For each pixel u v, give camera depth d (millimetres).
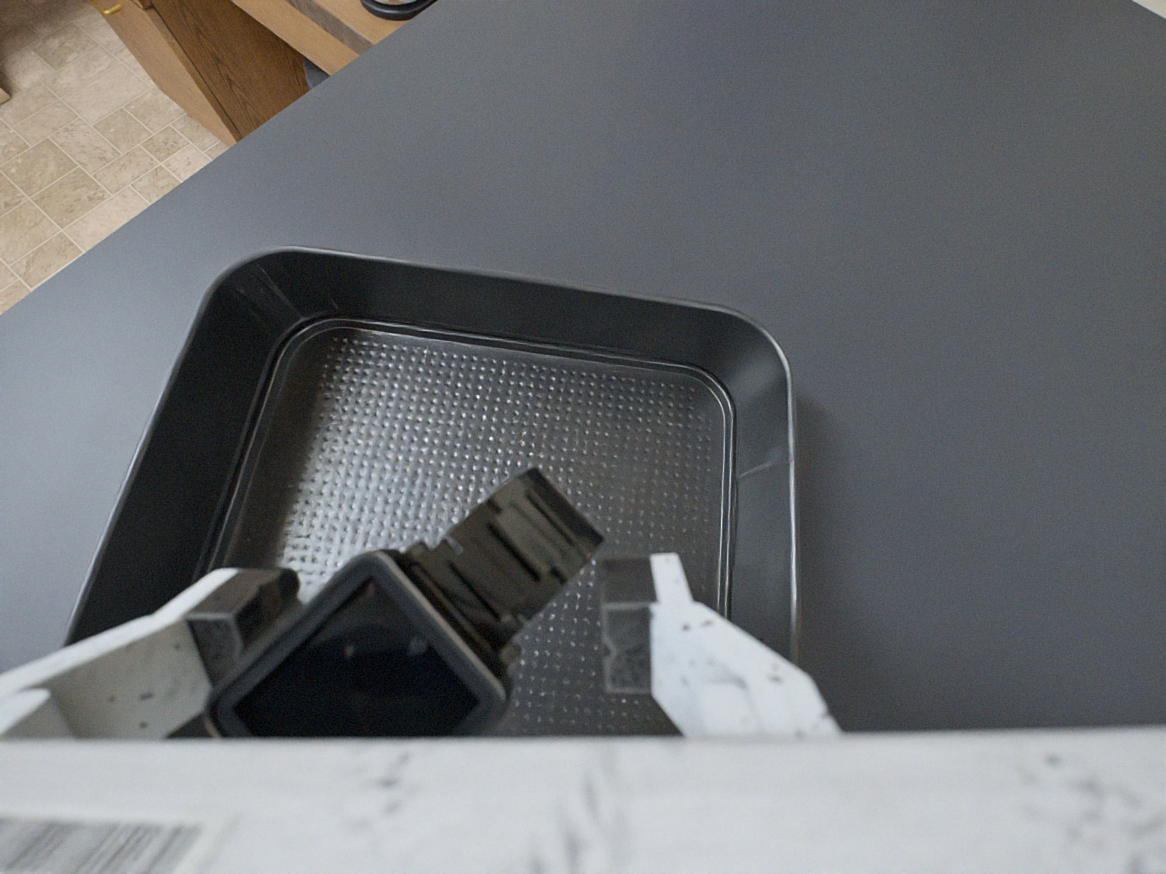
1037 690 224
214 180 279
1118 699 225
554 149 300
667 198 294
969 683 223
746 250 286
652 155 303
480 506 77
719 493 242
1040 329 283
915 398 264
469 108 305
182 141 1335
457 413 246
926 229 299
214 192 276
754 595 198
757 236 290
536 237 280
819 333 273
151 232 267
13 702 62
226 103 1069
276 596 91
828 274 285
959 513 247
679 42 333
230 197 276
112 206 1262
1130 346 283
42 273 1196
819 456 251
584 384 255
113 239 264
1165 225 312
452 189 286
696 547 234
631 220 287
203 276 261
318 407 243
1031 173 318
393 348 255
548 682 213
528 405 250
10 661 203
